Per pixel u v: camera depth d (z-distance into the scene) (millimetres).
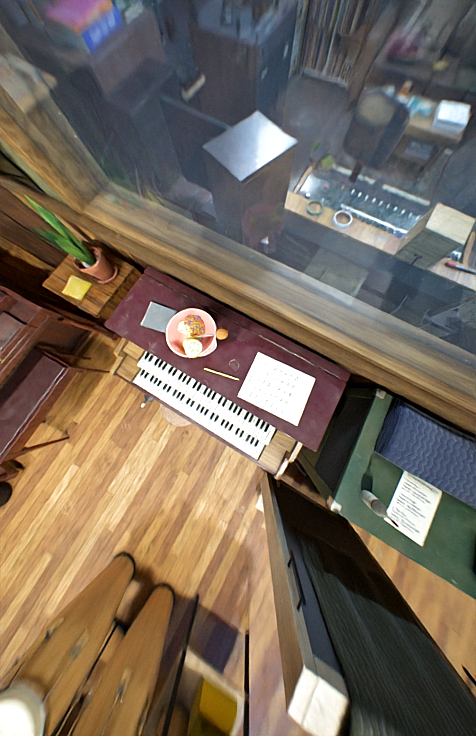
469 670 1321
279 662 1343
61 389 1385
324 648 523
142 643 1083
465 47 2053
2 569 1485
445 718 495
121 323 849
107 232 867
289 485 1464
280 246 1233
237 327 838
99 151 1454
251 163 595
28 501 1588
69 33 886
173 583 1451
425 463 674
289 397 767
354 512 678
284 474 1608
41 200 914
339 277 1177
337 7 2221
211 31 1535
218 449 1658
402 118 1238
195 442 1673
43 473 1634
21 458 1663
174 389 1042
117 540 1518
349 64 2508
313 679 451
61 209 900
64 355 1585
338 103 2621
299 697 444
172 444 1672
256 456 961
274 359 803
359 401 861
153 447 1669
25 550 1511
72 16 871
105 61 928
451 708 525
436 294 972
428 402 683
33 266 1514
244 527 1526
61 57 931
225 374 792
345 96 2651
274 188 704
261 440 918
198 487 1594
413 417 699
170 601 1371
